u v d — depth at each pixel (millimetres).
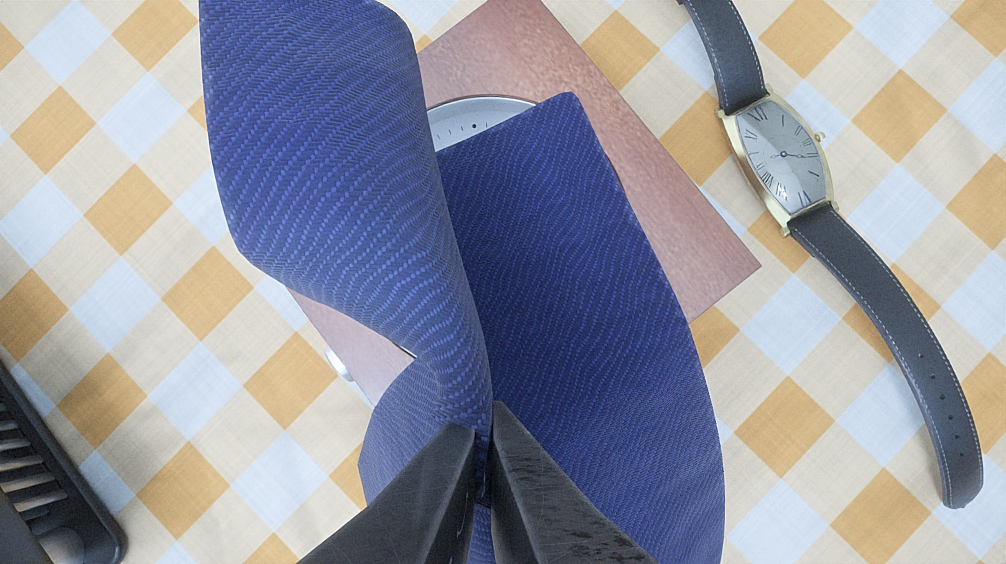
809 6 230
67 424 229
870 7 229
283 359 227
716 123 227
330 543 80
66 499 221
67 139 238
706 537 201
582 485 180
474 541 123
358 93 114
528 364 177
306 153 108
